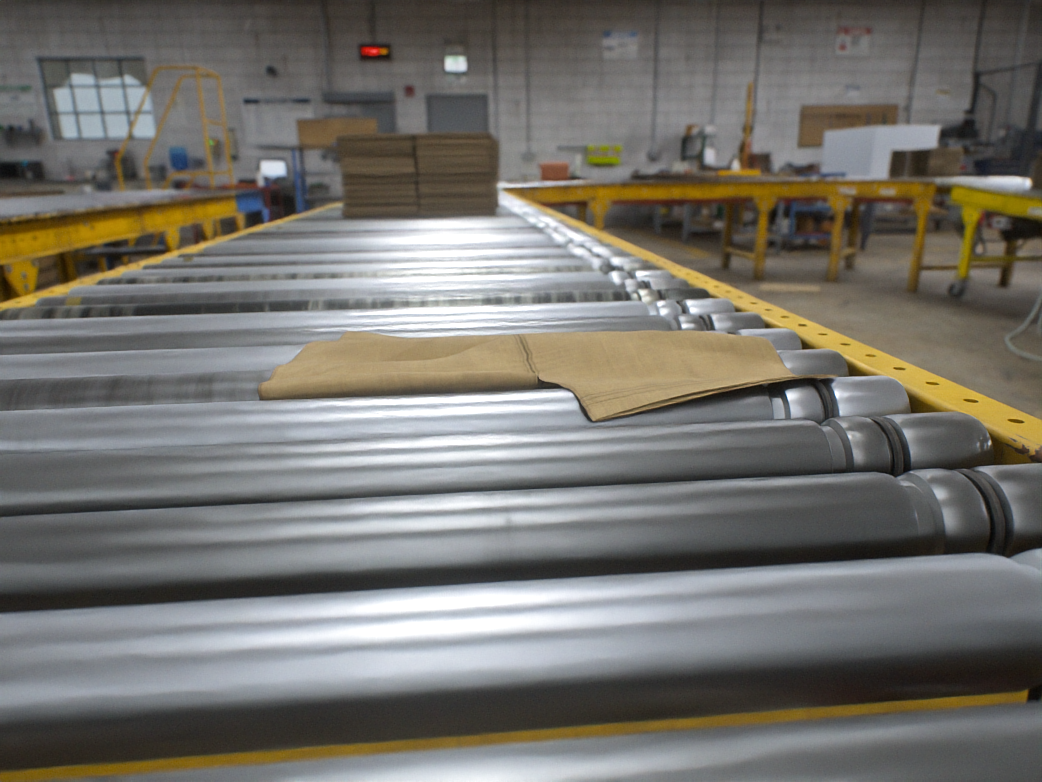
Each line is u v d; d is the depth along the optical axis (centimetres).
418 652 22.8
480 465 37.4
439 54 1154.0
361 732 22.9
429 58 1154.4
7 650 22.3
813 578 25.1
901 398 46.9
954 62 1228.7
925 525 32.1
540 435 38.9
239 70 1135.2
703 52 1188.4
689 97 1206.9
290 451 37.5
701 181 628.8
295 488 36.5
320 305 79.9
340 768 17.6
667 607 24.0
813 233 881.6
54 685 21.8
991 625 24.2
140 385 50.5
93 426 43.0
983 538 31.9
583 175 1228.2
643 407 44.5
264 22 1119.0
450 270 103.3
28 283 260.4
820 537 31.2
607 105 1199.0
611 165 1223.5
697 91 1205.3
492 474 37.3
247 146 1166.6
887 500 31.9
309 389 46.7
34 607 28.7
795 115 1230.7
